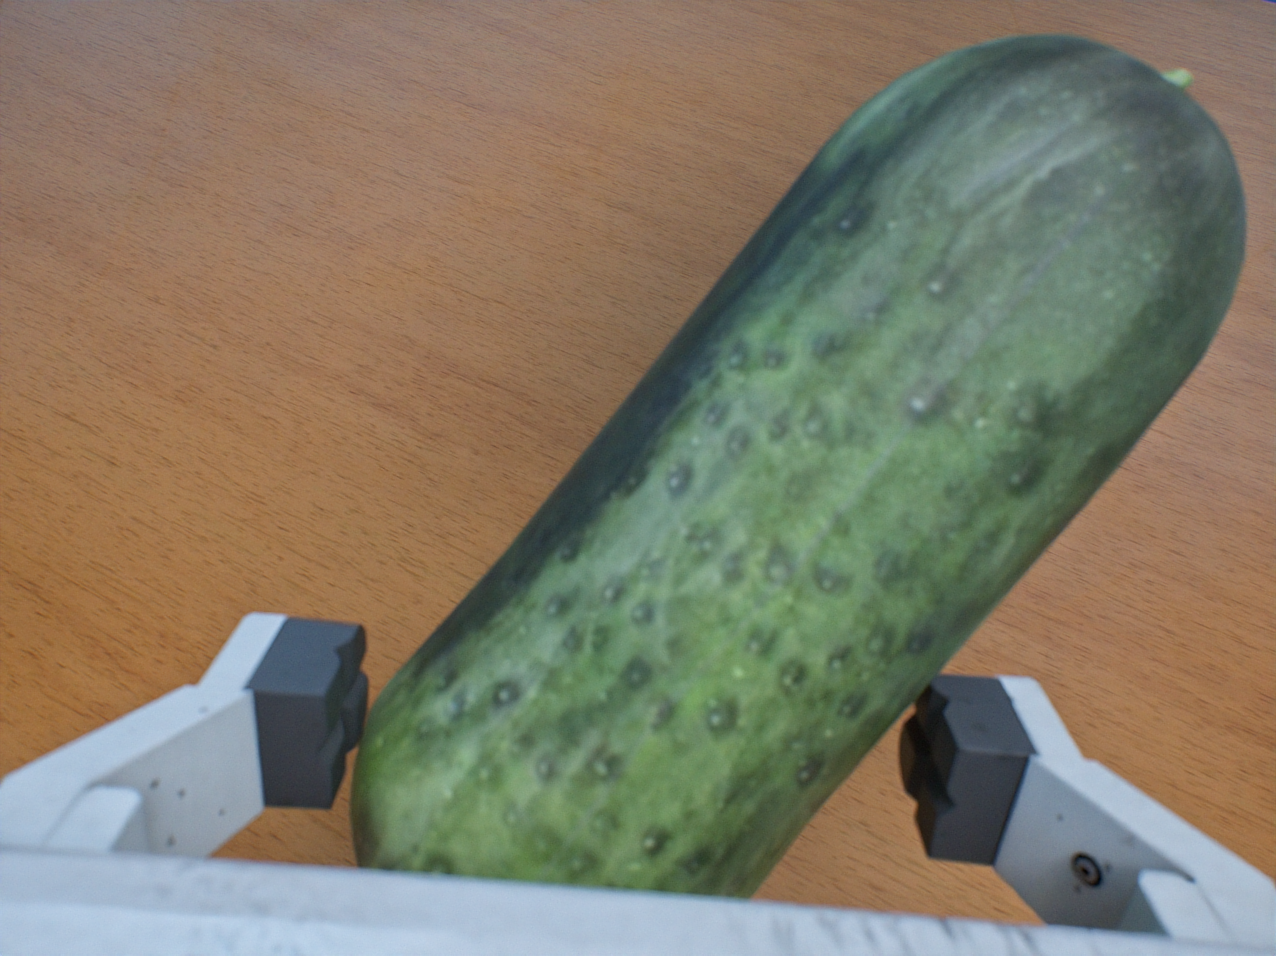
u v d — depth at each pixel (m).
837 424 0.101
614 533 0.110
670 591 0.104
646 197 0.596
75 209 0.554
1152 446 0.489
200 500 0.432
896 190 0.104
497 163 0.609
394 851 0.109
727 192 0.605
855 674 0.105
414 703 0.118
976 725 0.114
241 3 0.715
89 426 0.455
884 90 0.119
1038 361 0.099
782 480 0.102
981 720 0.115
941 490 0.101
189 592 0.403
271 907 0.074
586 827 0.104
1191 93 0.717
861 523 0.101
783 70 0.704
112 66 0.651
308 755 0.113
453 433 0.466
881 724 0.113
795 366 0.104
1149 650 0.414
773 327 0.107
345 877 0.077
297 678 0.112
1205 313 0.102
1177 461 0.484
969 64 0.109
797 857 0.349
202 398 0.470
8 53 0.652
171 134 0.606
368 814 0.114
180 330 0.499
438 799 0.108
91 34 0.674
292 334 0.502
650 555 0.106
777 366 0.105
